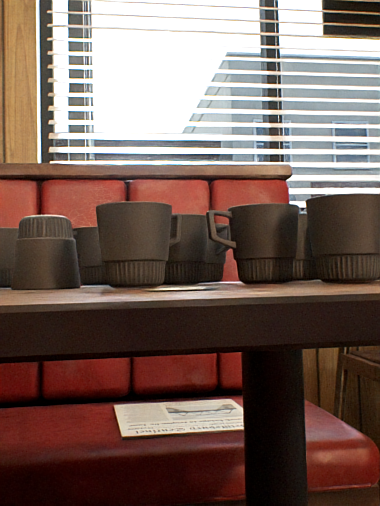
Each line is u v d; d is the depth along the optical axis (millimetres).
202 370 1498
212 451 1058
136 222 638
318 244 641
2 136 1776
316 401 1880
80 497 1001
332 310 347
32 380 1435
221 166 1589
